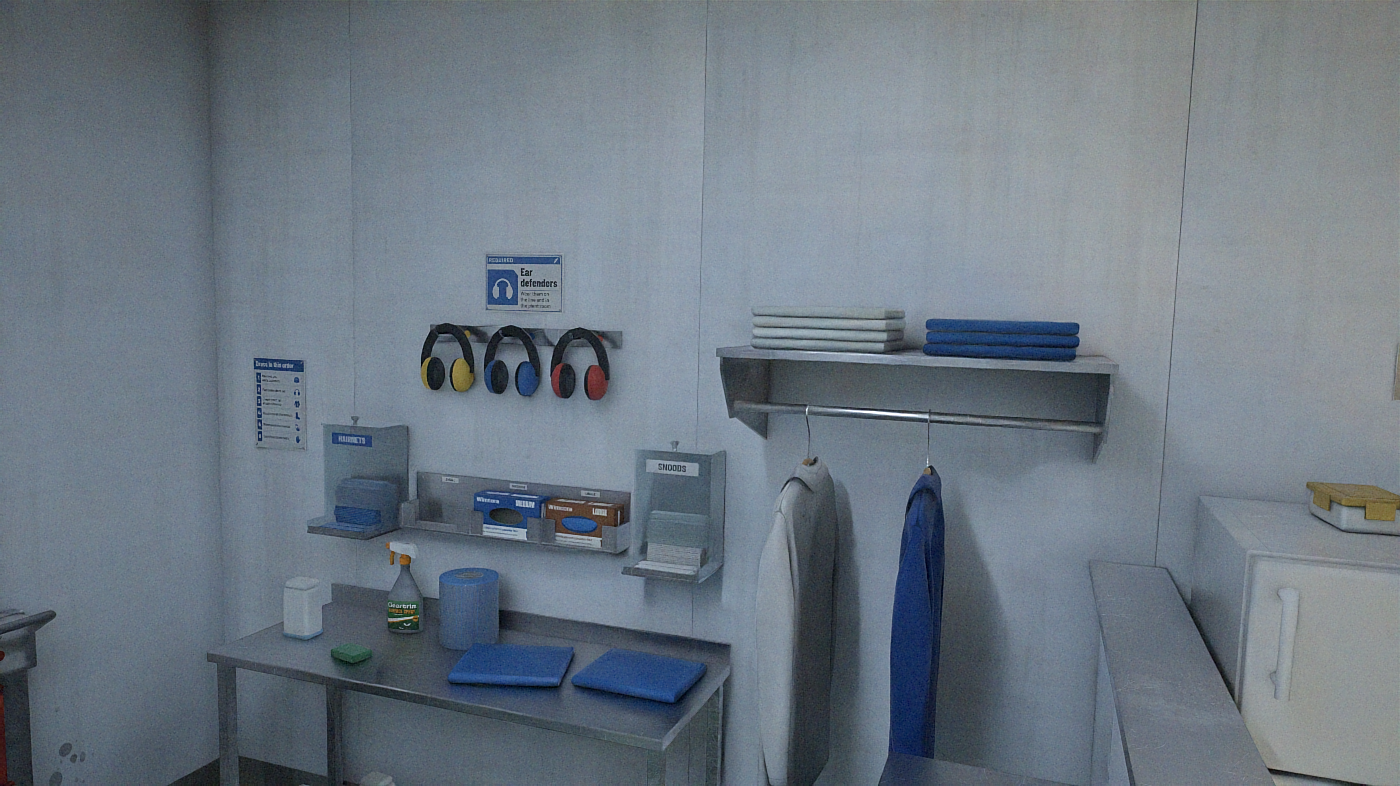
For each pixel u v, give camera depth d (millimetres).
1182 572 2180
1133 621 1795
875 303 2370
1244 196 2072
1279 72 2029
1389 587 1503
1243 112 2058
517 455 2770
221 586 3208
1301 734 1564
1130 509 2207
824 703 2311
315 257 2961
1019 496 2291
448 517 2860
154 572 2958
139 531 2900
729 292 2500
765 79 2417
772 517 2000
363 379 2938
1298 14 2008
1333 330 2036
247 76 2992
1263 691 1578
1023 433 2275
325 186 2924
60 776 2705
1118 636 1708
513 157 2688
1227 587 1766
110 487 2800
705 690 2406
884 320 2034
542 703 2303
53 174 2586
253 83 2986
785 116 2408
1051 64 2183
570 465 2711
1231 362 2108
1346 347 2030
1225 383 2116
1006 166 2235
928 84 2280
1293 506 2024
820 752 2300
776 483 2501
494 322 2757
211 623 3178
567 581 2748
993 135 2239
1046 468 2263
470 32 2701
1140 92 2124
